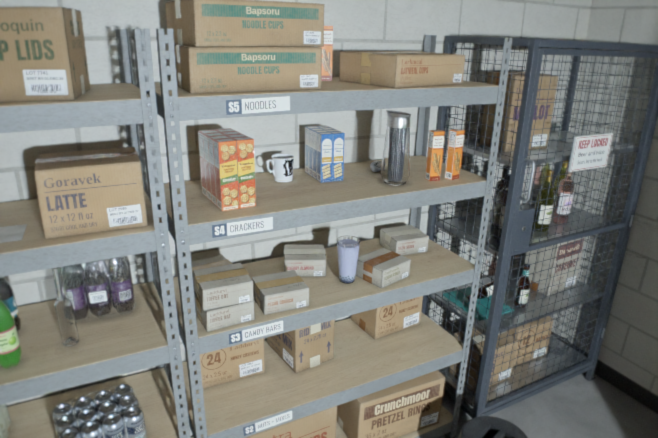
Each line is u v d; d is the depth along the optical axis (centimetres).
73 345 149.9
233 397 188.6
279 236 212.9
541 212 233.0
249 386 194.8
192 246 195.7
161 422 175.1
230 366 194.5
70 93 121.3
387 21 203.7
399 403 217.6
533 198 283.5
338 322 239.9
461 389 229.8
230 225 148.5
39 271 171.6
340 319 244.0
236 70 140.6
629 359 266.4
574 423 249.4
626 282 262.3
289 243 216.2
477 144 228.7
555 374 263.8
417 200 179.8
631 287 260.2
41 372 137.4
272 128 195.5
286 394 191.0
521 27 238.5
